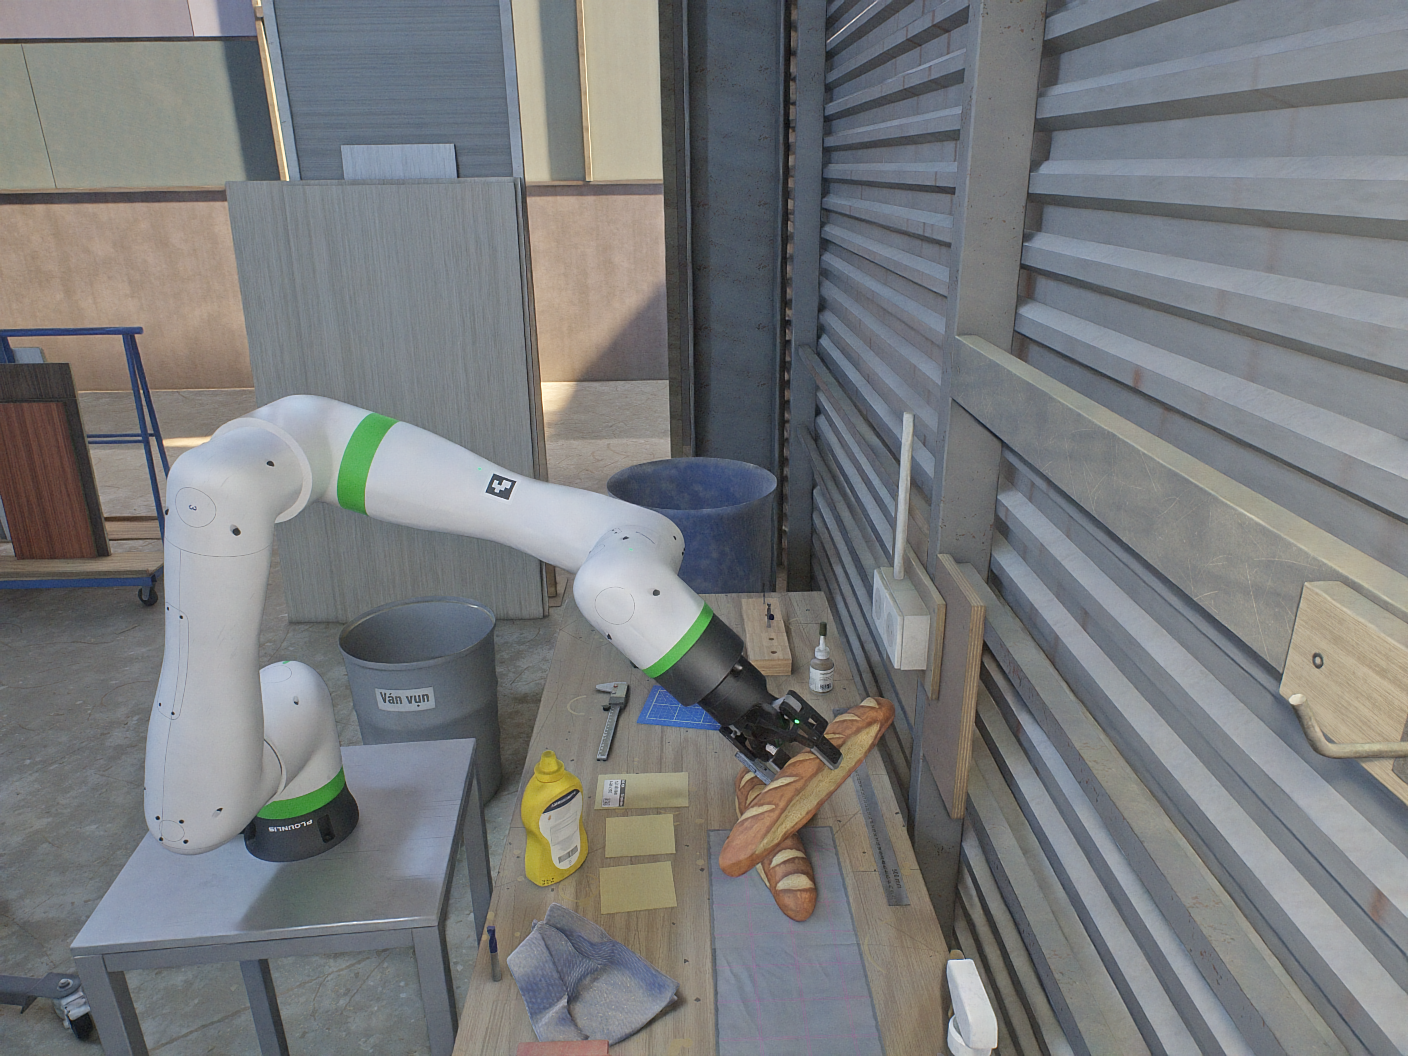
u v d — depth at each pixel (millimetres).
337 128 3553
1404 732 441
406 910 1235
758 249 3348
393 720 2642
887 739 2094
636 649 1024
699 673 1025
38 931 2417
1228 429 754
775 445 3508
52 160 7789
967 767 1270
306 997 2212
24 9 7397
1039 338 1147
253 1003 1721
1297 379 702
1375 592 490
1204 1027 809
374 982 2250
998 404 1065
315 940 1221
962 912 1595
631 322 8357
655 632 1012
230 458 968
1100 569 1040
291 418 1077
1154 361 886
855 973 1179
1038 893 1102
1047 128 1153
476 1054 1079
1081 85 1035
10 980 2144
